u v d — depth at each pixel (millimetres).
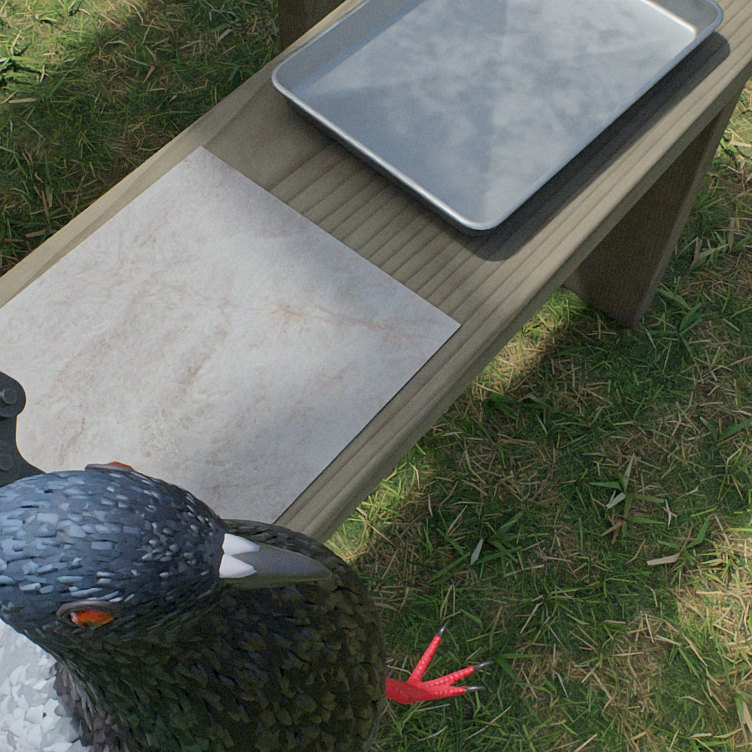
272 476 660
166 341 704
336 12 860
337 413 683
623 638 1084
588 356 1244
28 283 724
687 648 1081
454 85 819
